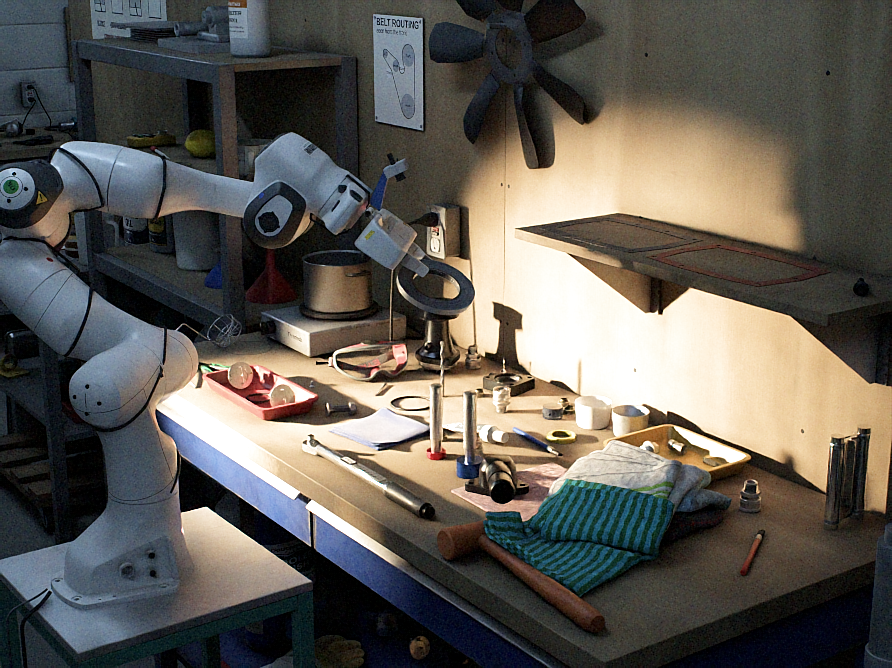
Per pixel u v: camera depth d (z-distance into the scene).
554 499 2.106
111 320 2.183
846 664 2.302
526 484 2.275
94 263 3.900
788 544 2.090
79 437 4.130
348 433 2.535
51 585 2.217
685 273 2.125
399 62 3.099
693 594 1.933
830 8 2.116
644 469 2.125
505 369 2.925
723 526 2.153
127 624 2.103
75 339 2.160
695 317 2.464
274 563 2.305
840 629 2.080
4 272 2.169
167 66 3.285
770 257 2.224
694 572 1.999
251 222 2.212
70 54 6.554
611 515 2.044
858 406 2.194
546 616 1.873
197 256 3.681
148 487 2.182
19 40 6.429
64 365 4.586
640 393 2.618
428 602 2.148
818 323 1.915
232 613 2.164
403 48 3.077
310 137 3.496
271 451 2.468
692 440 2.463
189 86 3.951
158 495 2.193
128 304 4.122
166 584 2.214
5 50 6.403
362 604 3.422
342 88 3.248
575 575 1.949
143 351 2.148
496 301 2.951
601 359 2.696
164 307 3.929
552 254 2.769
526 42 2.666
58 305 2.152
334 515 2.332
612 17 2.516
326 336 2.994
